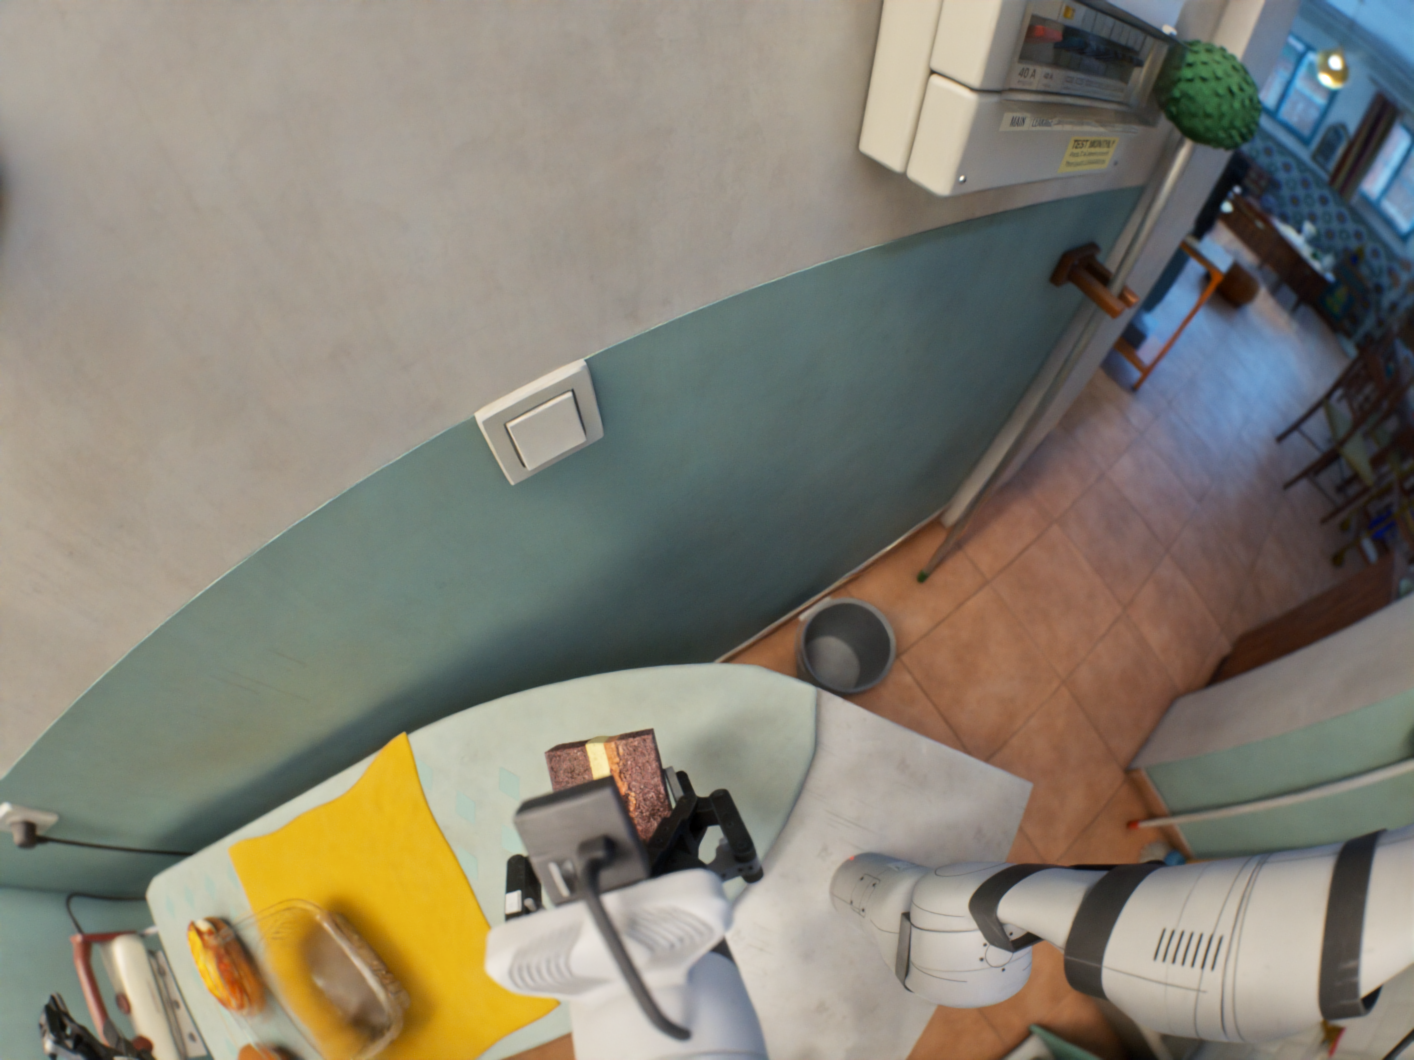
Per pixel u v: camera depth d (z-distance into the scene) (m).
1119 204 0.590
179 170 0.111
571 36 0.169
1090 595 1.538
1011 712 1.383
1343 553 1.489
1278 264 2.866
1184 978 0.116
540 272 0.274
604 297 0.316
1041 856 1.190
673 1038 0.128
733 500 0.665
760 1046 0.141
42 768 0.218
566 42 0.170
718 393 0.468
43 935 0.233
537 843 0.182
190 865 0.428
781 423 0.577
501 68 0.167
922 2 0.188
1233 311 2.436
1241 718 0.916
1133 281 0.783
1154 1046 0.705
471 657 0.591
